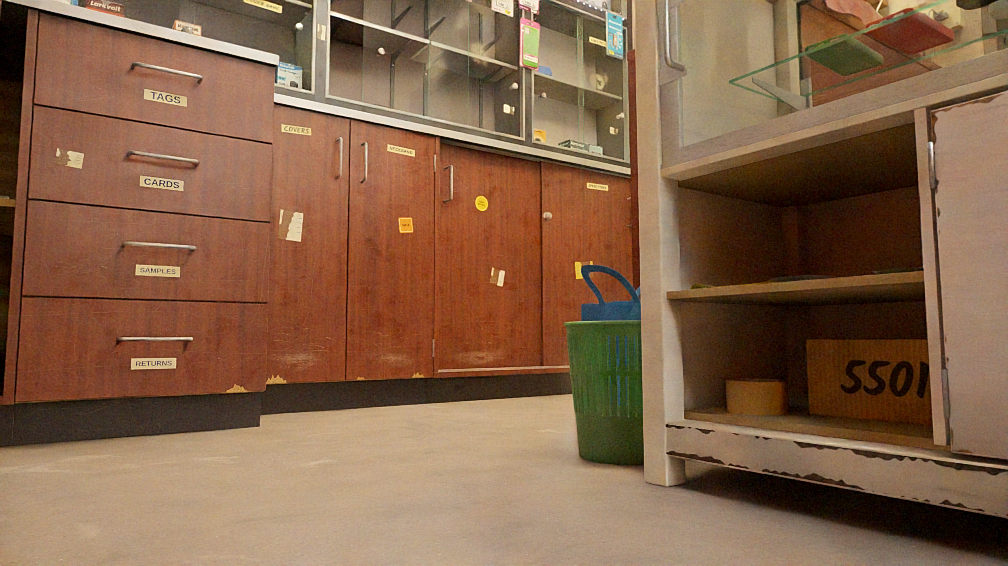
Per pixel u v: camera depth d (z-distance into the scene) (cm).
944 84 68.7
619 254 278.2
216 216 157.9
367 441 140.4
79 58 143.7
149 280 148.5
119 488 96.5
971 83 66.6
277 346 190.3
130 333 145.5
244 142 162.9
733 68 118.3
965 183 66.6
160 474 106.5
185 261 153.1
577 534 73.0
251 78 165.1
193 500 89.1
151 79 151.8
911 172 97.9
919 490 68.7
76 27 143.9
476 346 234.9
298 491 94.2
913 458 69.2
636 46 105.3
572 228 263.7
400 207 216.8
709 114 113.2
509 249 246.7
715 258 111.2
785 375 120.8
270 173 166.1
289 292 193.5
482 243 239.8
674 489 94.6
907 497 69.6
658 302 98.9
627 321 112.3
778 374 119.5
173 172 153.0
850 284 76.4
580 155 270.2
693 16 112.6
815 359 95.2
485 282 239.3
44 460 119.4
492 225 243.0
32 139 137.7
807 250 122.8
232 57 163.6
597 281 269.6
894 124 75.9
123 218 146.4
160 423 152.1
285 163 195.6
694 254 108.1
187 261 153.4
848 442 77.1
